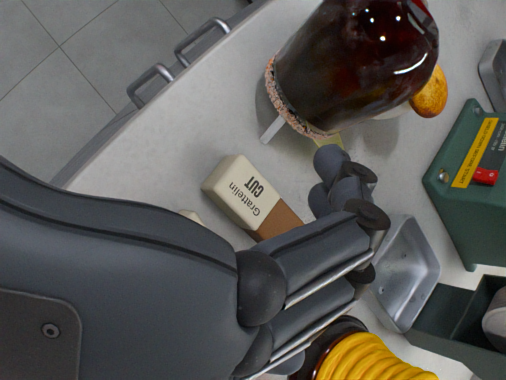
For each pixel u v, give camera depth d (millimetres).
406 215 381
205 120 305
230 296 68
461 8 472
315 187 144
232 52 313
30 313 56
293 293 78
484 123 449
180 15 1216
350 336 343
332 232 90
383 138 395
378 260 362
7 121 990
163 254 64
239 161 290
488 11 514
